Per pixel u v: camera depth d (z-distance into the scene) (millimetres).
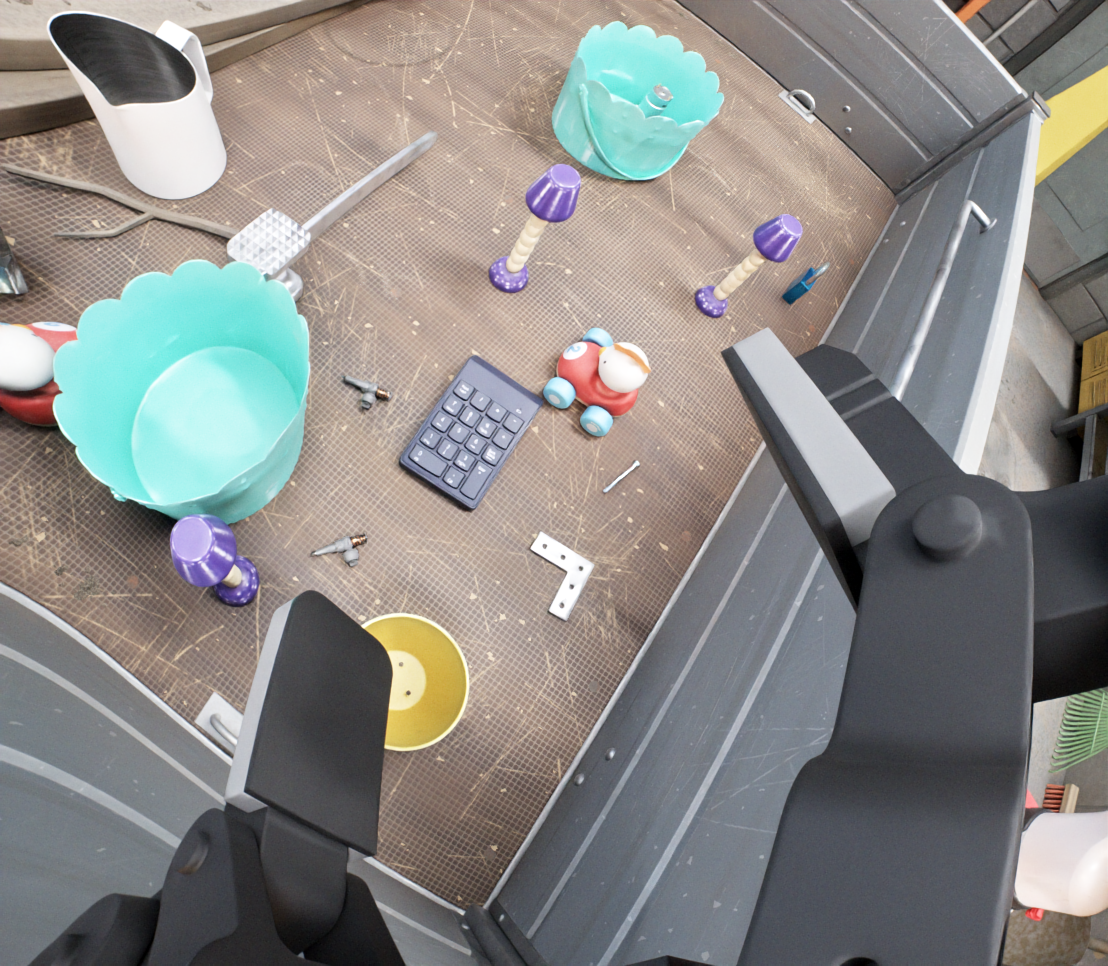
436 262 593
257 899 51
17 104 406
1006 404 2063
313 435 501
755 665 428
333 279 536
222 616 429
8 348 324
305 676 80
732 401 731
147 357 403
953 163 921
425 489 541
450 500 550
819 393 63
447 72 650
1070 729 1811
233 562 339
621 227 716
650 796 414
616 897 355
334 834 69
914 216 902
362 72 593
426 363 566
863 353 677
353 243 553
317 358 515
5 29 399
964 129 873
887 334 655
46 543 366
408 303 569
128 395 398
